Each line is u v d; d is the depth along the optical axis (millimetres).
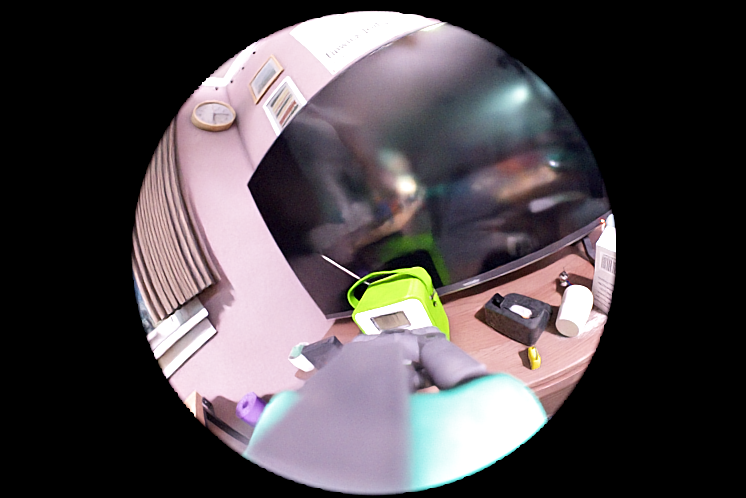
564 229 199
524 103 140
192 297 320
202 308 350
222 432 174
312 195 376
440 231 311
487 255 292
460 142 230
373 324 268
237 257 539
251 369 415
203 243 386
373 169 305
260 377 425
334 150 313
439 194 283
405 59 178
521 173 207
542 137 155
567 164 147
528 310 217
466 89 176
